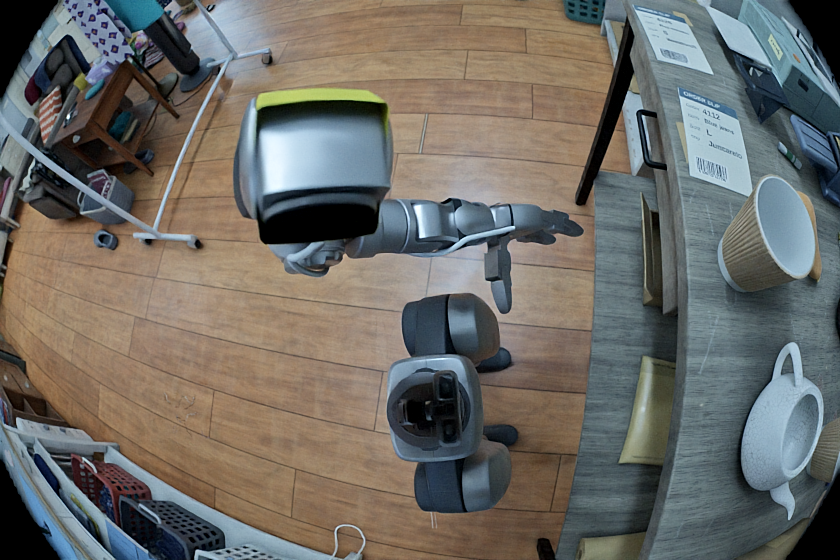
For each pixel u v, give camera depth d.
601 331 1.005
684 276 0.363
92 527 0.613
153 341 1.446
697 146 0.387
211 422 1.306
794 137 0.364
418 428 0.421
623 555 0.732
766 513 0.246
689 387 0.324
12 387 1.078
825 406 0.258
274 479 1.215
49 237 1.887
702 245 0.359
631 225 1.067
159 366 1.409
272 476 1.219
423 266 1.339
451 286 1.306
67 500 0.633
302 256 0.306
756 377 0.307
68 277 1.700
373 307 1.328
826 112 0.292
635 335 0.984
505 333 1.237
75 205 1.599
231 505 1.205
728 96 0.401
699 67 0.419
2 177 1.924
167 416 1.342
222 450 1.270
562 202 1.323
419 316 0.566
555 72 1.483
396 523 1.119
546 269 1.270
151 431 1.336
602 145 0.958
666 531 0.284
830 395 0.259
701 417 0.312
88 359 1.503
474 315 0.560
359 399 1.252
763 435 0.241
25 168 1.420
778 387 0.255
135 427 1.353
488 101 1.484
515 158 1.396
